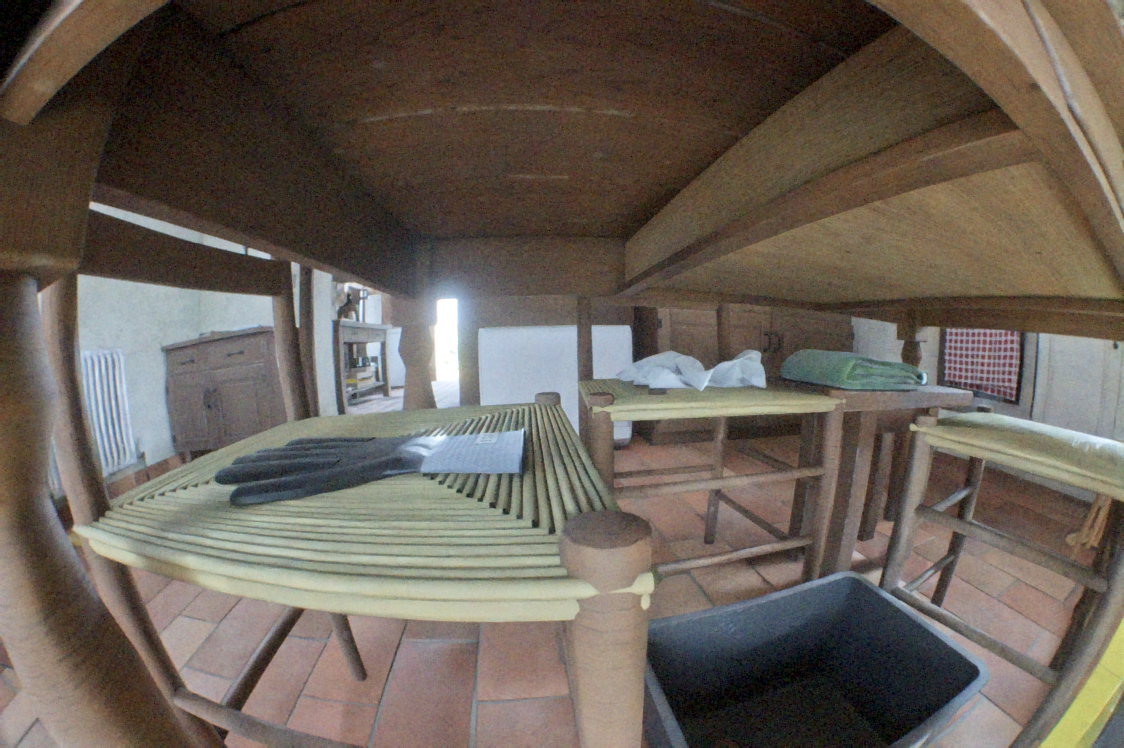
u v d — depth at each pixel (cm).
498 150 32.8
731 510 121.3
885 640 40.8
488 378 168.3
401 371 499.0
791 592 46.9
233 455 23.1
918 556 82.8
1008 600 56.2
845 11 11.6
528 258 67.4
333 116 20.1
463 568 12.7
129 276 12.4
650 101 25.3
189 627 42.9
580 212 54.8
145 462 104.1
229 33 6.9
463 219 53.6
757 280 59.3
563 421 39.6
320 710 39.0
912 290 50.2
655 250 53.1
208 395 134.8
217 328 159.0
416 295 61.6
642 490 52.6
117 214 65.1
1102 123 5.6
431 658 56.4
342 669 48.8
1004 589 60.3
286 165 19.3
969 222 19.6
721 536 104.9
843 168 16.6
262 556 11.1
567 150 34.2
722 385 66.1
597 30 16.5
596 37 17.2
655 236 52.6
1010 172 11.3
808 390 69.4
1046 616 46.4
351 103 19.3
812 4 11.9
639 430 223.5
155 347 115.1
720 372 60.9
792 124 21.5
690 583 82.8
